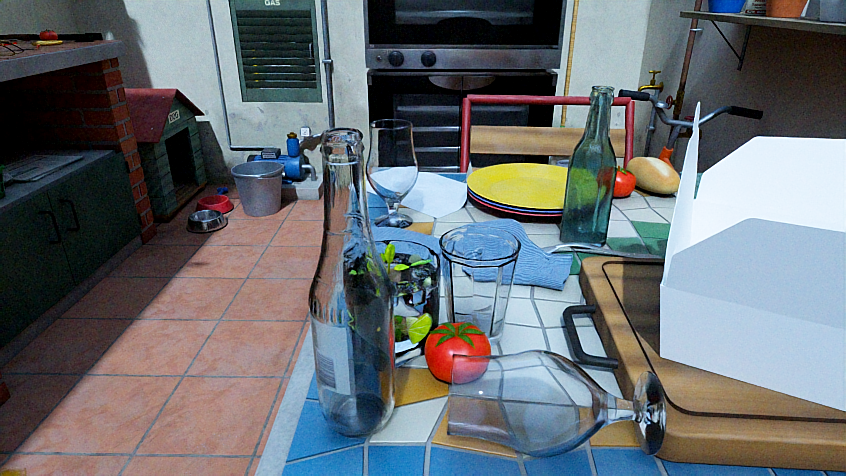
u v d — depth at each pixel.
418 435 0.411
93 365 1.653
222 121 3.050
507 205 0.799
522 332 0.536
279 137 3.083
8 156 2.154
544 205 0.807
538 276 0.610
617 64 2.884
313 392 0.455
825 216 0.533
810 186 0.537
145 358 1.685
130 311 1.931
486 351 0.452
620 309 0.522
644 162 0.909
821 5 1.323
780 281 0.363
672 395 0.411
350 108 3.007
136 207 2.366
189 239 2.487
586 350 0.509
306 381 0.471
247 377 1.604
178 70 2.937
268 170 2.842
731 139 2.008
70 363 1.662
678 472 0.380
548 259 0.664
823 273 0.345
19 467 1.300
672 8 2.514
